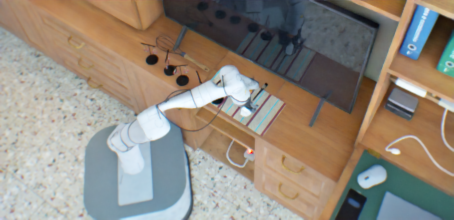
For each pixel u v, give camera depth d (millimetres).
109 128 2377
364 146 1852
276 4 1733
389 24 1855
